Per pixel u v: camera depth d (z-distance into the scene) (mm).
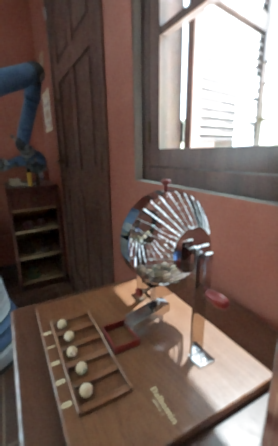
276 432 196
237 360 334
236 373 315
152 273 369
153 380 309
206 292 303
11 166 1606
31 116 1413
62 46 1367
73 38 1173
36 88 1322
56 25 1414
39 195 1899
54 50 1516
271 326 442
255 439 257
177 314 431
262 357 357
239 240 478
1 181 2210
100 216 1190
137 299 474
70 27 1197
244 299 487
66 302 476
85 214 1449
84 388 285
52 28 1484
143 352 352
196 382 304
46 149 2278
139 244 424
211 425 271
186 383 303
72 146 1478
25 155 1577
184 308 447
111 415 269
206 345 361
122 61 785
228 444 253
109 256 1121
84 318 428
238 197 481
